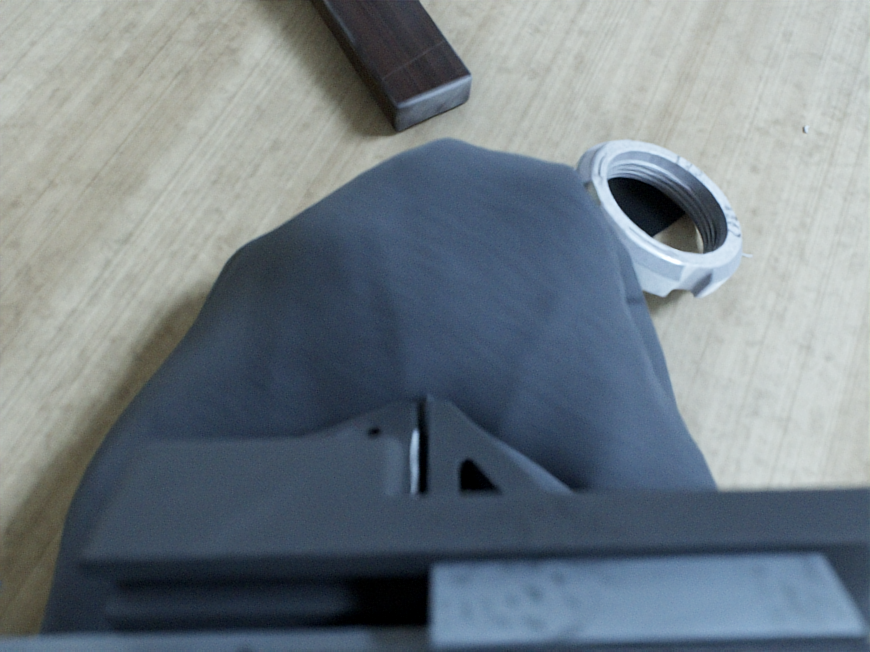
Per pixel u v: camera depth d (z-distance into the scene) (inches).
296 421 5.01
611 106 8.81
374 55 8.20
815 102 8.93
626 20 9.37
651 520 2.44
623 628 2.17
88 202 8.08
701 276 7.01
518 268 4.87
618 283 5.23
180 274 7.76
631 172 7.94
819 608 2.23
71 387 7.23
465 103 8.77
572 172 5.18
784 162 8.56
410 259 4.81
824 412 7.35
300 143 8.47
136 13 9.19
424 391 4.86
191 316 7.57
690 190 7.89
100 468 5.21
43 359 7.34
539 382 4.84
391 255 4.82
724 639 2.16
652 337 6.47
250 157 8.37
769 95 8.95
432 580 2.44
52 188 8.13
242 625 2.61
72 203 8.06
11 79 8.72
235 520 2.45
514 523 2.43
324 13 8.68
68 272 7.73
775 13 9.50
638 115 8.77
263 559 2.34
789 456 7.16
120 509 2.50
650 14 9.42
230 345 5.20
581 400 4.91
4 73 8.75
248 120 8.58
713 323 7.71
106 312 7.56
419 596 2.56
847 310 7.81
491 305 4.77
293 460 2.72
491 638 2.14
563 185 5.05
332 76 8.87
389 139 8.53
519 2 9.44
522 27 9.27
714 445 7.18
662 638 2.15
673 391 6.81
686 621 2.19
